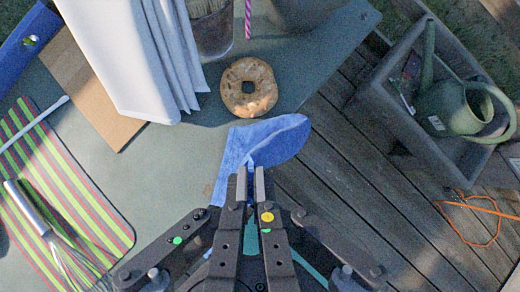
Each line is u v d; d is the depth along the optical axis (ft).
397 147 3.620
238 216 0.433
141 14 0.649
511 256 3.753
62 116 1.163
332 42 1.253
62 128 1.159
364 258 0.357
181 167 1.181
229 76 1.120
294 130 0.964
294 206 3.613
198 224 0.413
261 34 1.237
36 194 1.125
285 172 3.632
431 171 2.750
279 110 1.219
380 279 0.325
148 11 0.655
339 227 3.625
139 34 0.691
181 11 0.704
